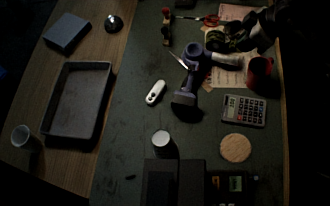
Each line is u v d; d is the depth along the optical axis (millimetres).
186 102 863
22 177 509
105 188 836
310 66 1993
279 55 974
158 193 656
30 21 2810
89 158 894
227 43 1034
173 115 924
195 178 661
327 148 1421
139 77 1022
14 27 2819
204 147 853
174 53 1051
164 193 654
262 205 735
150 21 1157
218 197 720
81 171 875
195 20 1120
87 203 810
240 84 941
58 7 1323
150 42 1098
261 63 895
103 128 941
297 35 537
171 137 804
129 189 823
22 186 508
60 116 989
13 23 2862
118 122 944
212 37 969
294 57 2056
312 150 1433
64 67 1064
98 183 847
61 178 872
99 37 1159
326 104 1552
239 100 894
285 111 864
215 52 964
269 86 919
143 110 951
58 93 1030
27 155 934
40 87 1079
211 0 1167
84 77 1059
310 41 528
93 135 919
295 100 1879
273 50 989
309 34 513
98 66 1052
